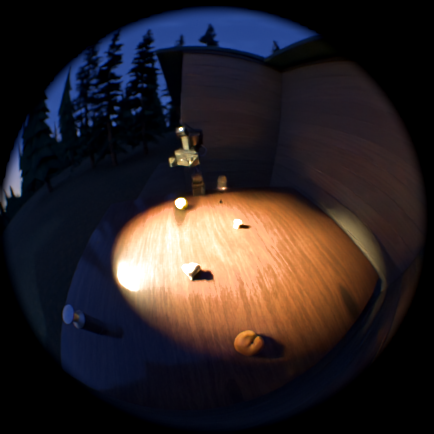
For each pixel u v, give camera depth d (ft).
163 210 2.784
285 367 0.579
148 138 20.506
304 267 1.642
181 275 1.603
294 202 3.267
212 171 5.662
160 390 0.373
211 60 2.292
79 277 1.221
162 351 0.790
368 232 1.778
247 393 0.393
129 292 1.295
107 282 1.325
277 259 1.808
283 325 1.020
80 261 1.464
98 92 7.329
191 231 2.283
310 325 0.925
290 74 2.352
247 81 3.126
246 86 3.292
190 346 0.885
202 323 1.115
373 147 1.091
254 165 5.862
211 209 2.837
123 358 0.578
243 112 4.121
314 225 2.465
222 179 2.635
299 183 4.554
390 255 0.937
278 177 5.872
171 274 1.602
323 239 2.099
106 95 8.991
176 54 1.923
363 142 1.353
